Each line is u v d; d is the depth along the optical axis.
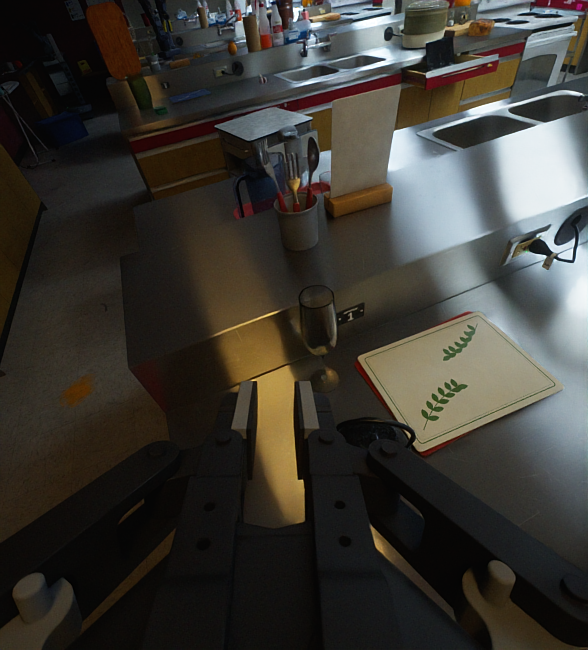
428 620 0.059
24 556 0.067
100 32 2.266
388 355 0.657
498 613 0.066
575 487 0.473
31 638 0.060
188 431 0.609
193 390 0.627
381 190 0.755
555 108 1.589
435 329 0.687
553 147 0.871
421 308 0.738
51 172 4.549
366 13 4.718
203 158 2.369
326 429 0.110
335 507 0.077
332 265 0.646
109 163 4.507
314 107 2.442
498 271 0.761
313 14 4.856
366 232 0.708
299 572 0.066
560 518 0.450
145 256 0.752
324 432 0.106
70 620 0.065
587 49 4.439
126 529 0.095
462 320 0.694
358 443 0.489
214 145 2.341
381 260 0.638
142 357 0.544
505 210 0.702
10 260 2.589
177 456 0.096
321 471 0.092
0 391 1.966
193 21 6.395
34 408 1.850
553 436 0.524
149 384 0.573
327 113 2.488
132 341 0.572
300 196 0.680
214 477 0.082
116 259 2.810
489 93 2.909
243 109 2.279
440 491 0.086
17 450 1.683
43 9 7.305
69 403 1.845
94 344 2.141
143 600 0.061
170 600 0.053
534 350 0.634
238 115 2.277
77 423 1.749
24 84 5.505
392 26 2.815
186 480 0.096
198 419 0.623
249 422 0.114
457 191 0.779
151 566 1.269
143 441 1.633
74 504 0.079
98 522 0.076
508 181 0.782
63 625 0.064
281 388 0.647
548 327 0.667
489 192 0.759
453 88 2.736
